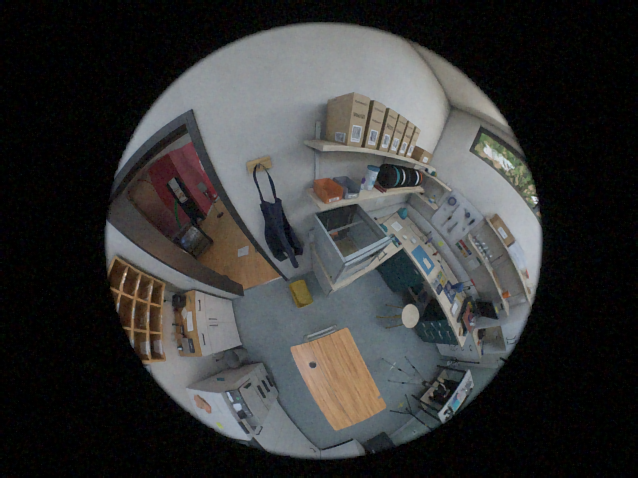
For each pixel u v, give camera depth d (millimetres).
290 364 1004
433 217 1172
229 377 423
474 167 400
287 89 191
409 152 450
